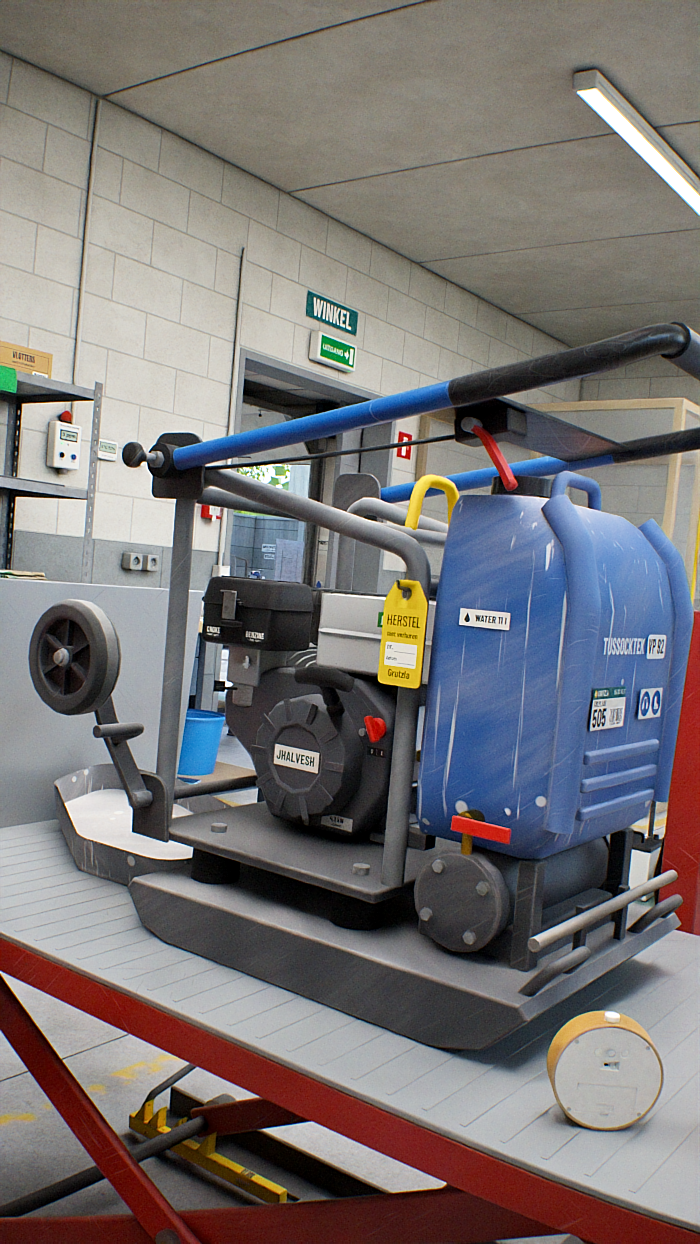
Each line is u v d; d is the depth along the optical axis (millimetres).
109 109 4326
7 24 3648
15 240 4042
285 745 1377
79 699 1329
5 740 1767
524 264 6045
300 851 1314
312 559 9685
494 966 1129
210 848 1319
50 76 4073
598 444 1354
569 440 1322
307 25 3566
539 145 4425
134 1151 1840
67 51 3868
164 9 3511
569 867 1261
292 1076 1024
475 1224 994
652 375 7800
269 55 3814
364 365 5902
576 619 1065
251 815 1483
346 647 1372
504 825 1109
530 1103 980
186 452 1301
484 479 1537
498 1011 1037
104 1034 2494
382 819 1399
